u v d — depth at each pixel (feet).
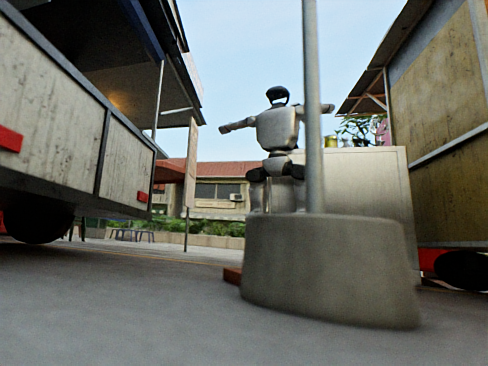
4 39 2.954
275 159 5.405
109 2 6.460
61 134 3.833
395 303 1.964
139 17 6.351
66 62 3.824
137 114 12.376
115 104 11.547
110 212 5.250
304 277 2.123
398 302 1.976
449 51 4.762
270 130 5.576
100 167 4.706
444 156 4.837
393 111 6.720
